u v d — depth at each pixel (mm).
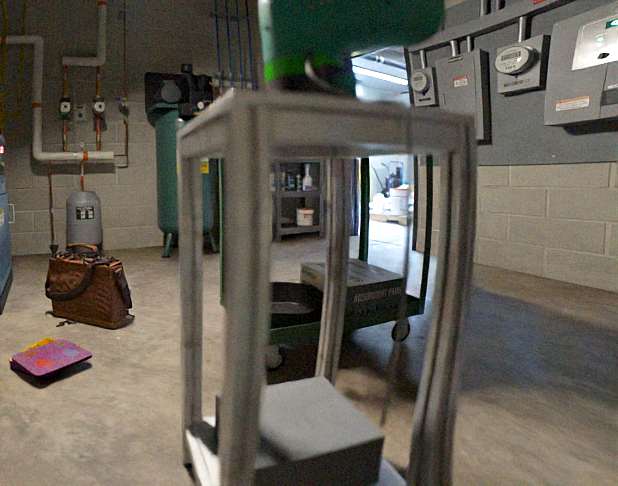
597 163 1722
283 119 380
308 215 3888
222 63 3845
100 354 1415
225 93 3871
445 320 436
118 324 1694
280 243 3679
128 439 884
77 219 3129
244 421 403
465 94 2225
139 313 1886
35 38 3051
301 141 384
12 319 1753
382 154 597
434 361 456
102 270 1663
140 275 2641
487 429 782
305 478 496
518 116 1990
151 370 1287
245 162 376
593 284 1757
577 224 1788
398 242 3357
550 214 1881
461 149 413
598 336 1244
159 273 2688
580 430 802
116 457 806
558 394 914
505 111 2058
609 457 745
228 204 403
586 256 1769
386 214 4756
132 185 3628
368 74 6852
